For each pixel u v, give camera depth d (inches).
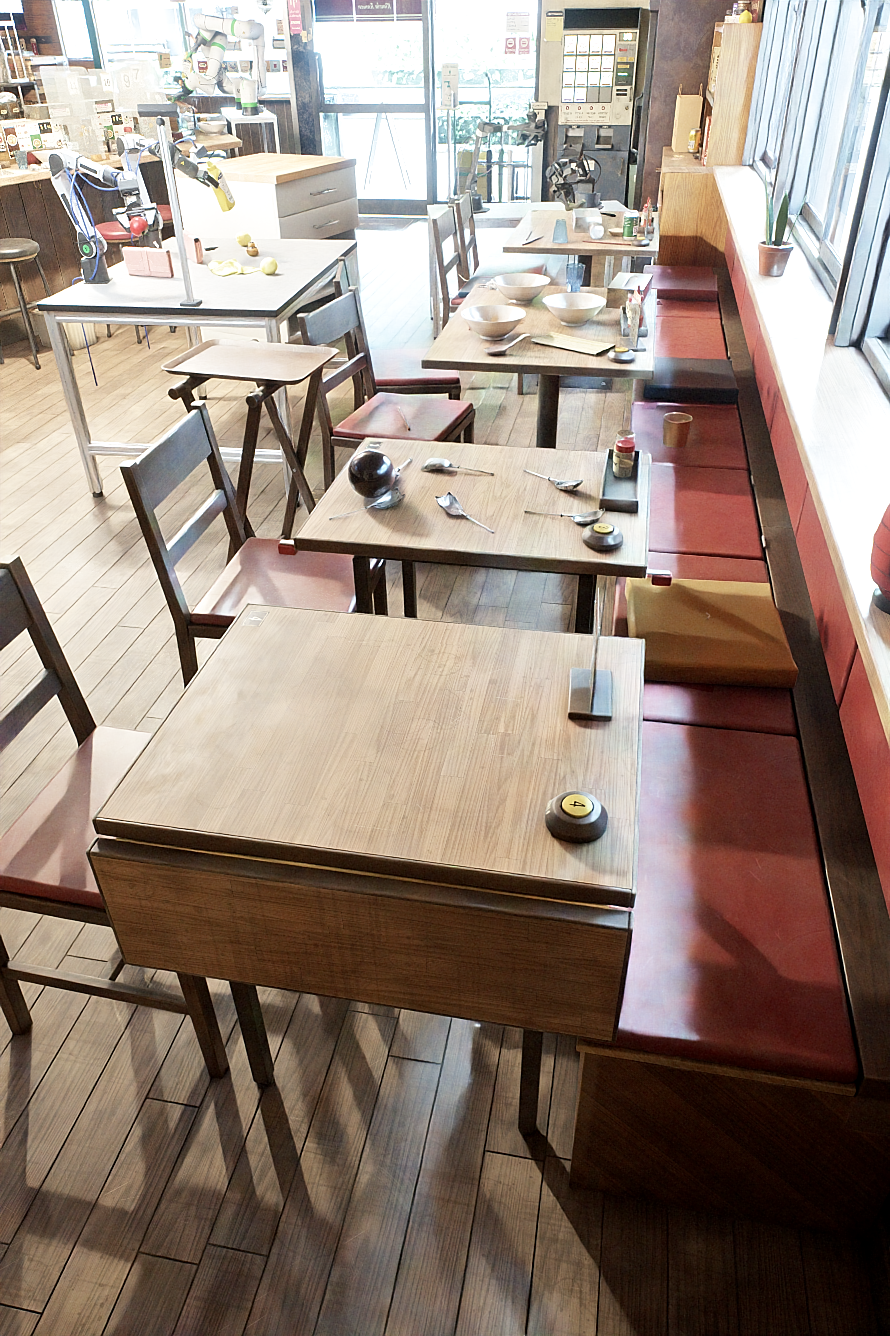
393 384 135.56
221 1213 57.03
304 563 89.29
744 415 123.20
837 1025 48.43
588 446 158.76
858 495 57.02
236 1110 62.43
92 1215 57.02
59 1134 61.21
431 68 320.23
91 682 103.33
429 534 72.19
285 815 46.76
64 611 115.94
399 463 83.87
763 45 172.19
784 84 165.20
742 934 53.30
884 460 61.46
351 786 48.48
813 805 62.27
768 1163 52.30
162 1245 55.57
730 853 58.48
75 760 65.71
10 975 63.08
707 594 80.96
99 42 382.95
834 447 63.41
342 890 44.35
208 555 127.77
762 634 75.61
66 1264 55.05
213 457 88.65
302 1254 55.08
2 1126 61.70
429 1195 57.76
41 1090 63.76
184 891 46.75
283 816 46.70
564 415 171.33
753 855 58.32
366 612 77.61
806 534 81.89
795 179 128.95
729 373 131.13
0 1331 52.00
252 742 51.54
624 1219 56.48
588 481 80.13
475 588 119.48
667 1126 52.08
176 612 81.76
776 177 133.22
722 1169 53.56
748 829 60.19
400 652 58.73
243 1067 64.99
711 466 109.26
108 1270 54.49
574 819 44.77
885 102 74.94
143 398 181.82
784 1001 49.65
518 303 130.57
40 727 96.80
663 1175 55.16
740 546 92.39
